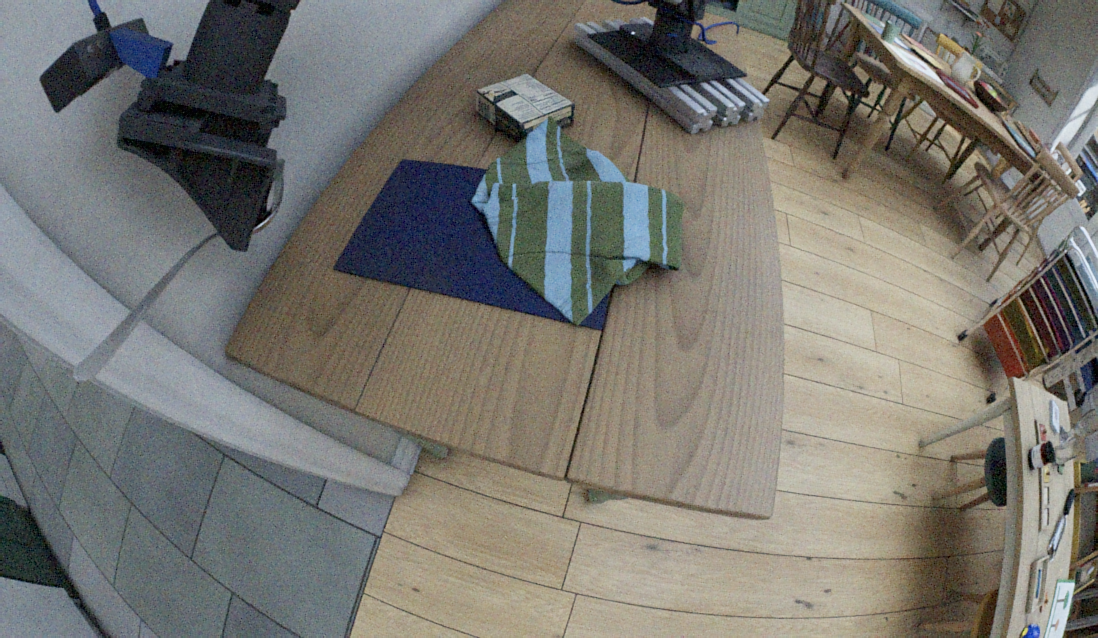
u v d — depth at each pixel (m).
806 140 1.792
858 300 1.304
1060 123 1.033
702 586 0.878
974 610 0.640
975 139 1.453
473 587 0.889
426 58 0.611
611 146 0.492
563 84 0.568
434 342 0.360
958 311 1.288
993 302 1.288
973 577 0.716
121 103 0.172
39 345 0.144
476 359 0.353
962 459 0.907
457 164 0.473
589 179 0.430
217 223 0.203
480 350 0.357
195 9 0.197
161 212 0.253
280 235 0.427
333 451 0.618
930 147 1.899
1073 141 0.981
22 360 1.097
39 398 1.009
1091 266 0.553
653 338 0.363
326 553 0.908
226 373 0.381
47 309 0.143
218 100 0.158
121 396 0.236
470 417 0.328
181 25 0.192
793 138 1.788
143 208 0.231
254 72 0.171
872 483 0.972
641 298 0.383
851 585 0.822
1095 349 0.647
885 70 1.604
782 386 0.339
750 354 0.355
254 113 0.176
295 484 0.995
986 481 0.682
